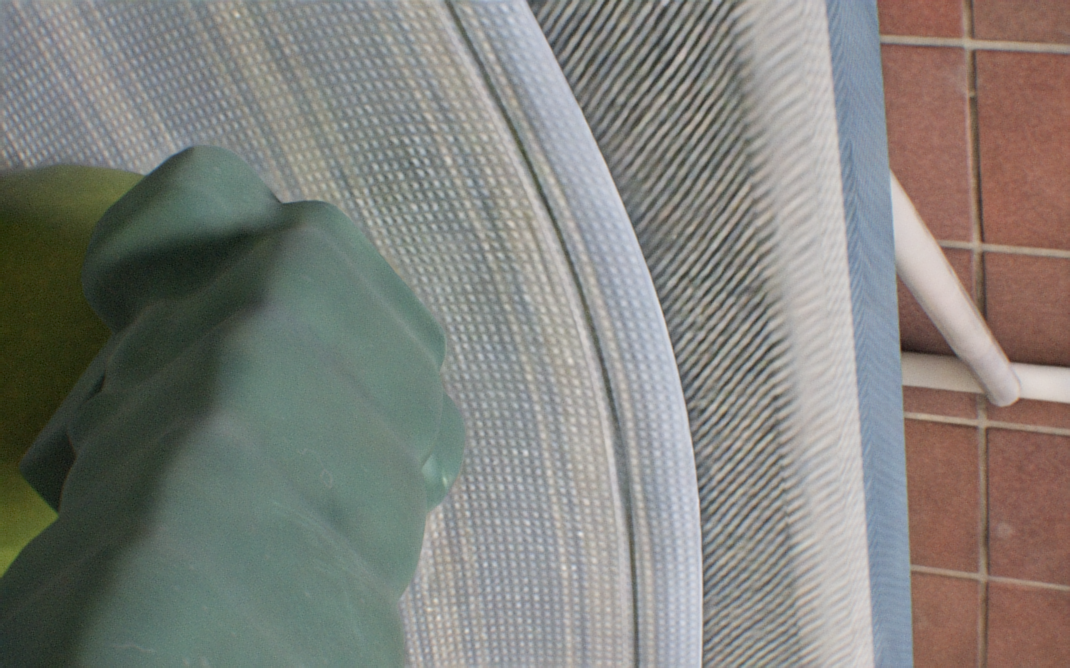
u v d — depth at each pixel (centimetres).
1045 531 129.4
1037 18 106.4
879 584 20.2
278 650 7.8
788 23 15.9
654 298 18.0
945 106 112.8
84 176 17.3
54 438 11.1
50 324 15.6
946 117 113.2
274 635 7.9
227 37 18.3
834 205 17.1
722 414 18.6
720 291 17.7
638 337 18.3
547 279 18.4
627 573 20.5
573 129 17.1
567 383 19.1
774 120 16.4
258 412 9.7
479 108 17.5
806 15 15.9
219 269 13.1
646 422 19.0
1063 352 119.7
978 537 132.6
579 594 21.0
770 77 16.2
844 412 18.4
